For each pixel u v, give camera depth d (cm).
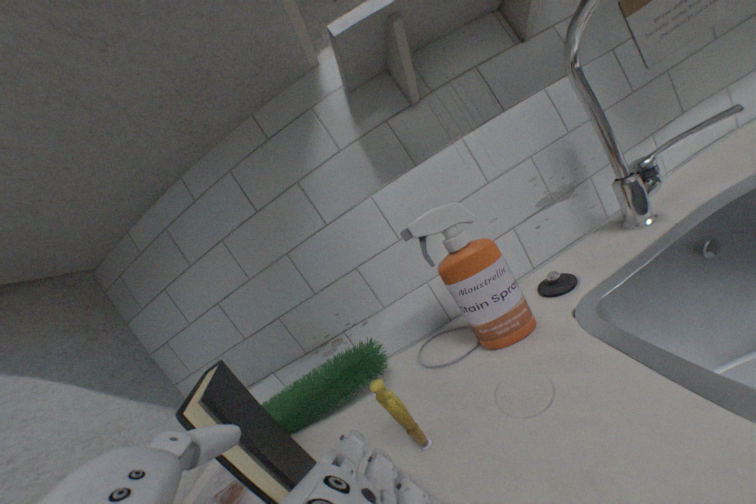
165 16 17.5
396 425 29.5
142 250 44.6
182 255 44.5
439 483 19.5
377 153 40.1
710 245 24.0
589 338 23.2
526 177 39.9
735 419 11.1
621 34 33.7
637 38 33.5
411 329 45.9
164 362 49.7
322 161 40.6
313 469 6.8
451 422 25.2
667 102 35.6
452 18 31.8
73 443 29.3
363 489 6.3
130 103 22.7
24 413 27.2
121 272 45.8
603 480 12.4
